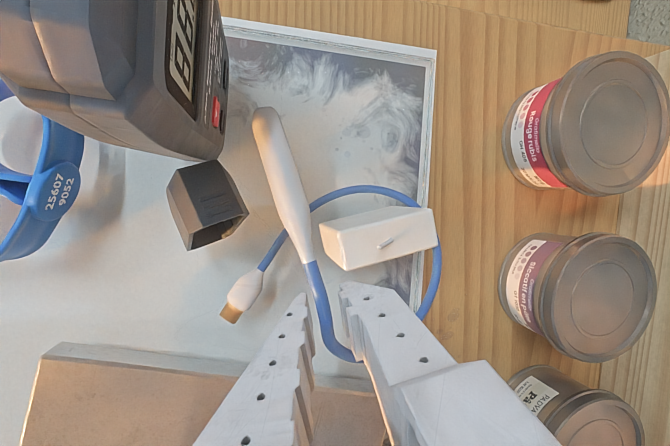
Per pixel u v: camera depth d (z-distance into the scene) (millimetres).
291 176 94
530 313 197
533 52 211
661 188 215
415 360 74
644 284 192
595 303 185
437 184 205
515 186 218
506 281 215
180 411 157
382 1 186
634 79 175
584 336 185
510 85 210
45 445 145
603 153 175
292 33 175
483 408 52
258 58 163
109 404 149
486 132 209
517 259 211
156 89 56
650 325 220
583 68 165
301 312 100
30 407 142
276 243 167
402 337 82
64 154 137
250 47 162
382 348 79
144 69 53
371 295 102
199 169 112
